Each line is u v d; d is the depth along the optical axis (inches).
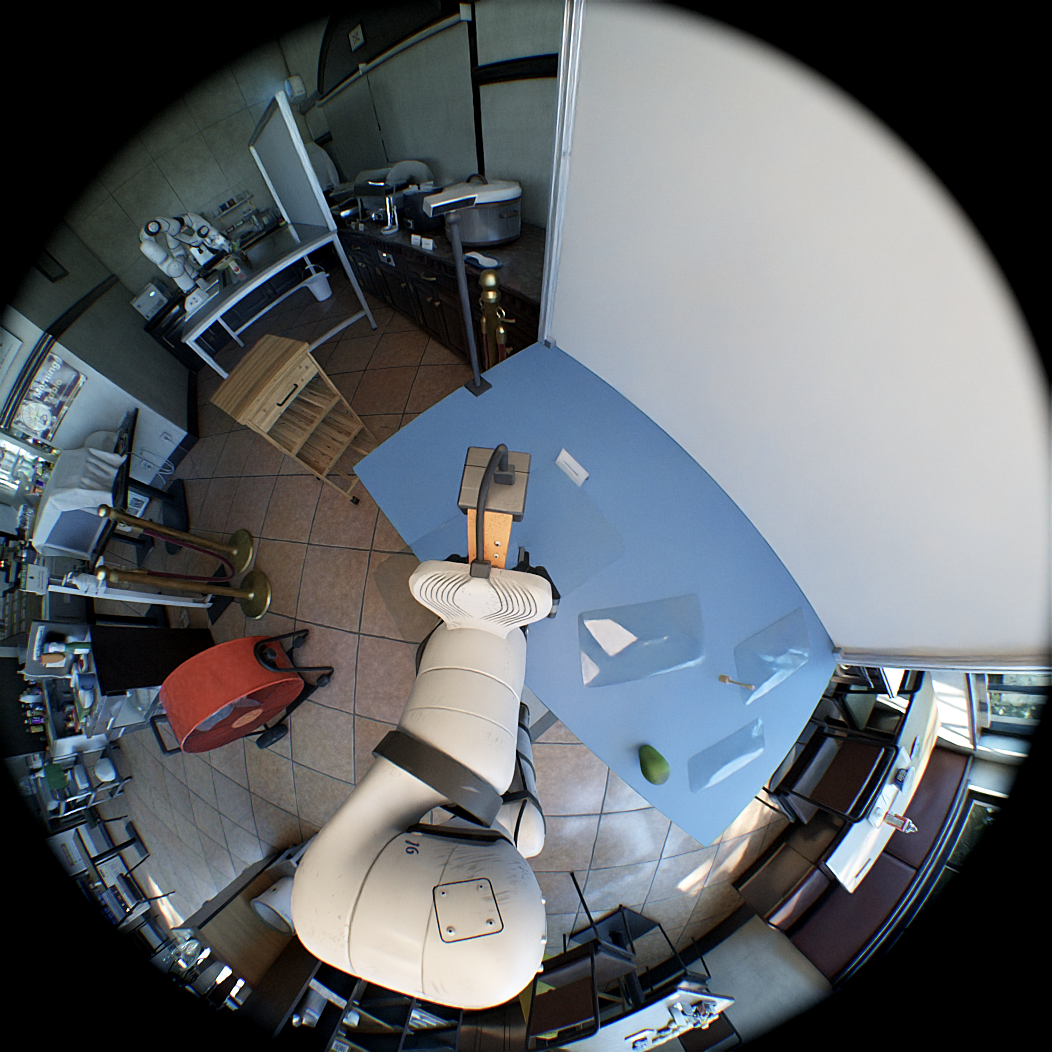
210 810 33.90
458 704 4.90
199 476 61.46
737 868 31.22
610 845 37.68
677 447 27.55
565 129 7.97
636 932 26.91
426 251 37.27
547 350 31.24
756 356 14.40
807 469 16.17
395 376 67.03
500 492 6.51
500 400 29.07
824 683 19.99
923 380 4.75
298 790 40.04
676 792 18.44
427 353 69.10
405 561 54.11
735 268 10.80
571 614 23.32
